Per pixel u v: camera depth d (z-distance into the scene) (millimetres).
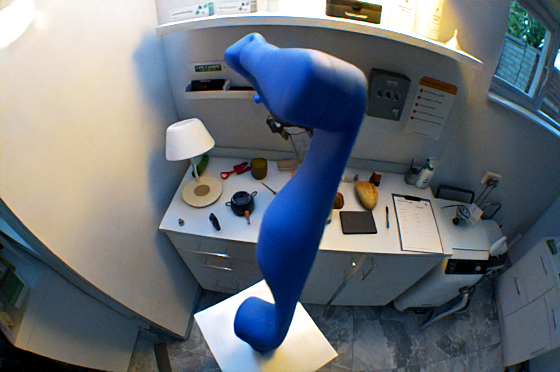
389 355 1219
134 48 648
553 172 778
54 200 439
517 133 744
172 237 1010
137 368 1168
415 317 1379
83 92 484
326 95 216
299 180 301
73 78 432
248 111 1024
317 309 1510
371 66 776
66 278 768
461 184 1103
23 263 649
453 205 1003
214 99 996
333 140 275
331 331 1393
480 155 927
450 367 1037
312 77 203
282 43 773
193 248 1055
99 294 749
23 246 613
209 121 1089
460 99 757
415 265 923
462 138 893
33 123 341
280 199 308
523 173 898
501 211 1183
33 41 261
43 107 360
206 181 1086
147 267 923
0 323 423
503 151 856
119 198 724
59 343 651
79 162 521
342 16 550
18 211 323
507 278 1183
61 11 299
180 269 1270
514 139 777
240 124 1082
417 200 989
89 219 579
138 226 852
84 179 549
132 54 648
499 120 746
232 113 1042
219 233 910
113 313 1115
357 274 1036
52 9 269
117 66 593
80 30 392
